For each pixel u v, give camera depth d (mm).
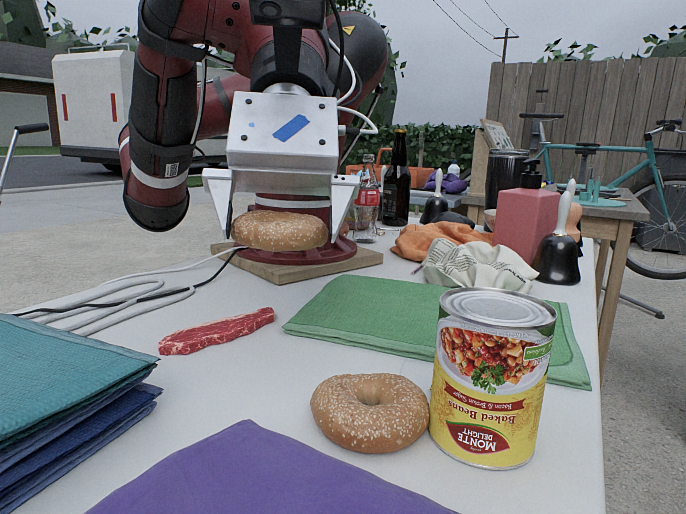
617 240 1587
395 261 811
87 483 281
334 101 462
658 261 3970
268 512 252
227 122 883
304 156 421
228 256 759
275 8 404
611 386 1884
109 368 314
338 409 321
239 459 280
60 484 280
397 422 313
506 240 812
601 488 294
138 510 233
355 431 309
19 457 259
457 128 6305
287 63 458
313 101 459
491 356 286
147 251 3706
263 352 458
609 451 1484
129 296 585
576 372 420
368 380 369
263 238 385
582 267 815
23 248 3664
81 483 281
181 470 260
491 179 1066
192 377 406
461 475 299
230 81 864
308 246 397
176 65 562
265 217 430
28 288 2773
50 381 294
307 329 492
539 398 302
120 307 548
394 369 433
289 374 417
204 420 347
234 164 427
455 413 307
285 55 452
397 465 306
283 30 434
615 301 1629
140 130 642
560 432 347
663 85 4579
